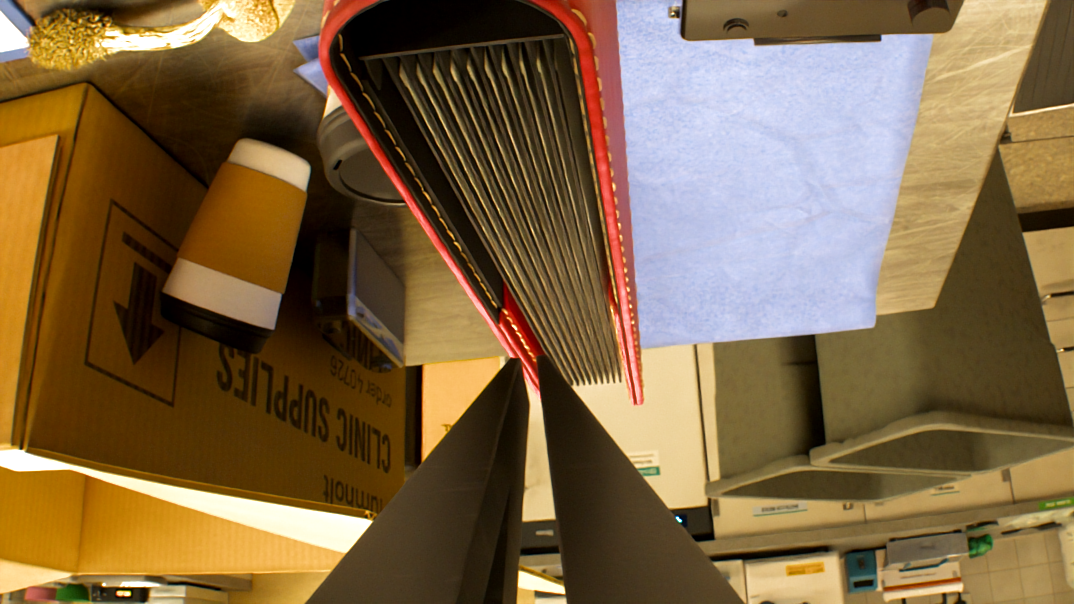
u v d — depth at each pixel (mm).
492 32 127
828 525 2482
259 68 457
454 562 102
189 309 467
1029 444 1774
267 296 491
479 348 860
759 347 1767
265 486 580
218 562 806
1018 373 1607
